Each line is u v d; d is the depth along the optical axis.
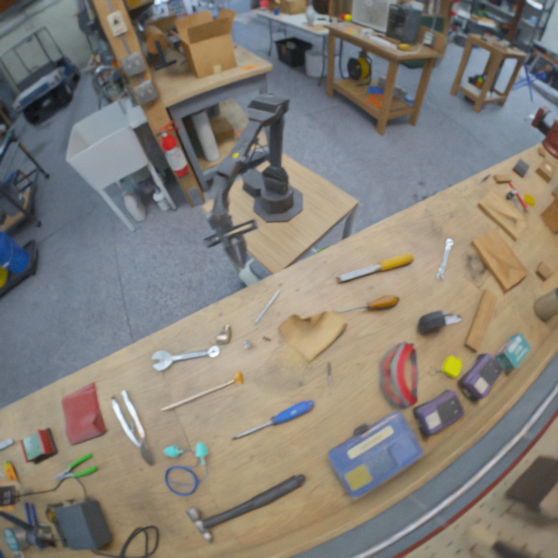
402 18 1.595
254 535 0.466
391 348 0.637
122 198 2.273
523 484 0.191
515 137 2.408
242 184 1.124
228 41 1.334
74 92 4.205
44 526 0.418
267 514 0.492
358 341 0.675
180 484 0.524
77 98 3.939
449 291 0.713
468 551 0.172
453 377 0.604
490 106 2.733
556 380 0.407
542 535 0.118
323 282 0.758
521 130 2.488
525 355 0.554
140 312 1.726
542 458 0.204
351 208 1.035
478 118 2.571
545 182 0.899
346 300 0.729
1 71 3.480
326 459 0.548
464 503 0.292
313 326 0.701
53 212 2.332
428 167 2.169
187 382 0.654
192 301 1.739
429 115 2.575
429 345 0.650
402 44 1.685
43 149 3.117
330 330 0.673
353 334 0.684
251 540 0.459
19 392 1.459
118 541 0.439
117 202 2.256
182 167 1.644
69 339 1.658
